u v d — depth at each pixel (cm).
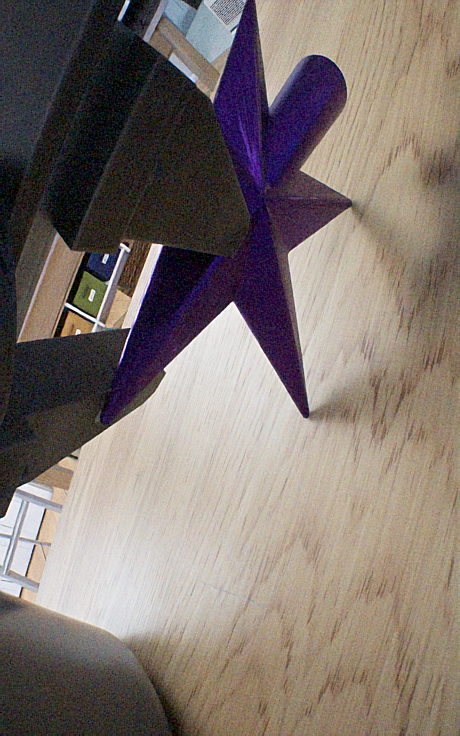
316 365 21.8
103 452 40.2
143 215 9.2
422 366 16.8
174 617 23.6
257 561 20.3
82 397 12.3
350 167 24.9
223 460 25.2
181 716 20.2
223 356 29.0
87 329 339.7
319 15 36.0
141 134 6.6
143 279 47.6
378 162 23.0
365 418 18.3
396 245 20.0
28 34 5.7
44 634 18.5
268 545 20.1
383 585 14.8
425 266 18.2
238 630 19.5
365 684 13.8
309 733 14.7
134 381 13.9
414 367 17.1
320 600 16.7
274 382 24.0
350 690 14.1
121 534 32.0
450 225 17.7
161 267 14.7
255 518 21.5
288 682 16.3
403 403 16.9
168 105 6.7
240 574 20.8
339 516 17.5
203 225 11.6
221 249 13.5
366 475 17.2
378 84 25.3
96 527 36.1
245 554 21.1
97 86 6.1
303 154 18.6
